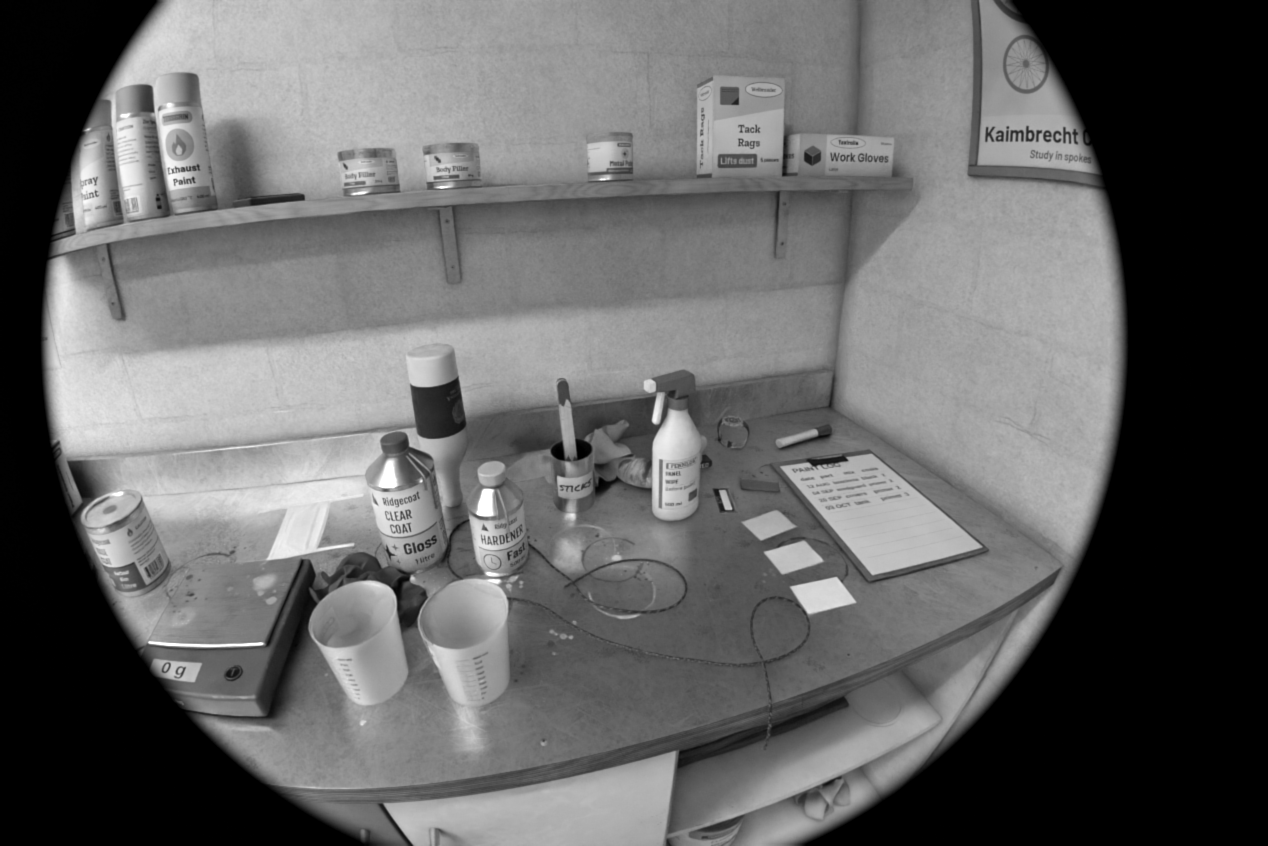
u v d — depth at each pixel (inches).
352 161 25.32
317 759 15.83
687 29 32.11
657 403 27.66
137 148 23.06
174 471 32.65
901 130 32.59
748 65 33.71
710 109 29.48
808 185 29.04
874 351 38.21
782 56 34.00
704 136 30.86
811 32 33.86
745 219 37.22
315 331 32.90
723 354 40.40
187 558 26.52
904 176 33.02
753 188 28.35
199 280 30.15
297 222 30.59
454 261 33.25
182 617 19.85
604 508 31.22
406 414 36.10
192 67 26.24
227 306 31.06
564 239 34.72
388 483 24.22
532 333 36.31
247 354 32.28
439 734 17.35
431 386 28.18
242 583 22.49
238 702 16.54
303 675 19.62
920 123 30.83
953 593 22.02
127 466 31.67
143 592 23.00
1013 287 25.77
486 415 37.19
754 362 41.30
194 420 32.70
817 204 38.16
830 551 26.13
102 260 27.77
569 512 30.84
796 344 41.69
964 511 27.94
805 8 33.22
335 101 28.96
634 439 39.61
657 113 33.46
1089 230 20.39
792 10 33.09
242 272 30.67
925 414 33.46
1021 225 24.72
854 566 24.83
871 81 34.55
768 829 33.19
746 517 29.60
